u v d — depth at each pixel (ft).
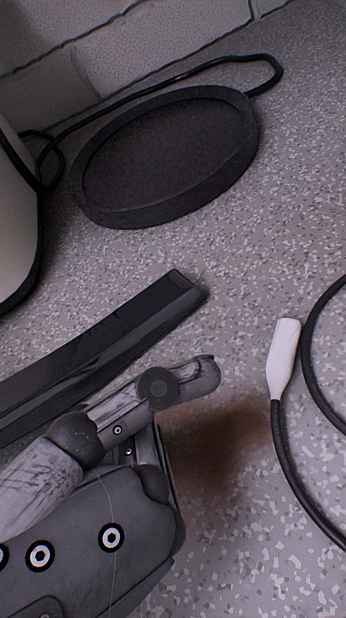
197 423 0.789
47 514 0.449
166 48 1.802
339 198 1.002
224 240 1.055
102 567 0.438
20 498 0.446
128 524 0.455
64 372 0.872
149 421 0.546
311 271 0.905
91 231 1.280
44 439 0.497
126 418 0.522
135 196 1.212
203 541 0.670
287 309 0.870
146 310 0.927
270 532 0.645
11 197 1.199
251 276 0.956
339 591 0.575
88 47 1.733
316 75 1.352
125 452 0.536
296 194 1.062
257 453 0.720
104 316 1.045
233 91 1.330
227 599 0.614
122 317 0.935
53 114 1.874
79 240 1.274
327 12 1.578
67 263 1.227
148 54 1.801
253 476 0.701
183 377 0.569
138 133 1.428
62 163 1.566
